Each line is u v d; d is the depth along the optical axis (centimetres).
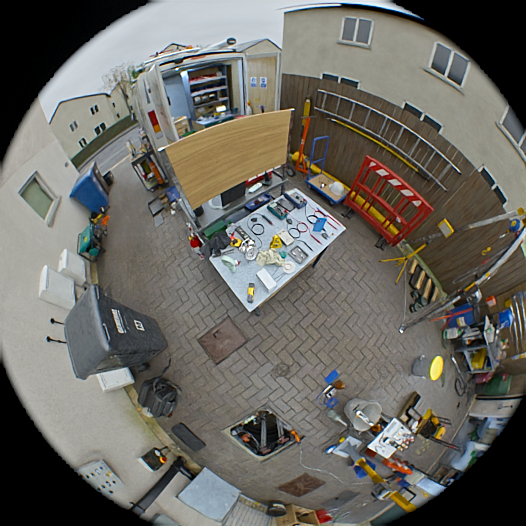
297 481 69.9
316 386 137.4
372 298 179.8
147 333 121.9
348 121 158.2
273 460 91.4
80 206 192.7
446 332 141.6
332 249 207.8
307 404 128.1
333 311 173.7
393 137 131.3
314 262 185.5
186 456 81.8
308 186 255.4
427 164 112.6
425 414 89.0
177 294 176.3
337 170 247.1
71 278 116.3
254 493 55.4
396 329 161.2
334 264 198.7
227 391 133.5
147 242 206.7
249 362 148.8
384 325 164.4
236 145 78.1
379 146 157.5
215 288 181.7
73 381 45.5
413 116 87.5
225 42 79.9
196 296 176.6
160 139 170.9
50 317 55.5
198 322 164.2
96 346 54.4
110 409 66.9
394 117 108.9
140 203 244.9
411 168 139.5
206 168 77.7
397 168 157.8
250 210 164.3
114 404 78.1
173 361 142.1
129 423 73.8
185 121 211.2
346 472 69.6
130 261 192.1
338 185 223.9
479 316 98.4
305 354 153.4
